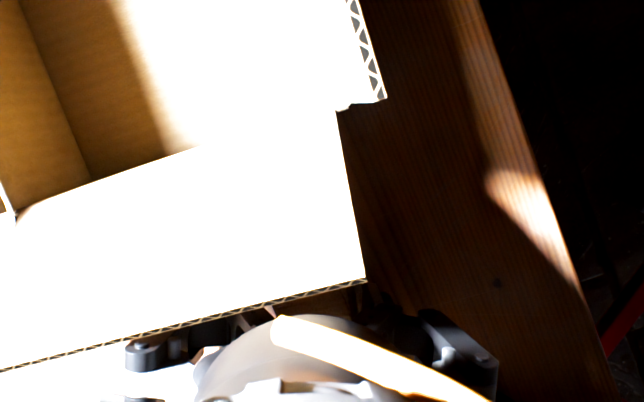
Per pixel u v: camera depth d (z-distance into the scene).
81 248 0.216
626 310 0.852
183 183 0.222
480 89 0.286
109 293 0.193
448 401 0.101
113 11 0.298
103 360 0.356
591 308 1.069
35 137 0.283
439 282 0.313
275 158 0.212
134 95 0.307
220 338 0.231
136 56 0.302
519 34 0.970
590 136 0.994
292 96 0.295
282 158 0.211
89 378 0.361
